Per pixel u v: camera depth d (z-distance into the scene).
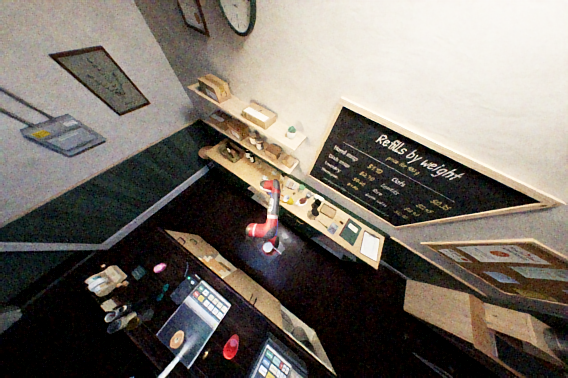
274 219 0.907
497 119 0.503
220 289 1.147
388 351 1.782
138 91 1.303
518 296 1.095
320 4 0.532
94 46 0.999
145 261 1.166
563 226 0.628
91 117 1.166
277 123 1.112
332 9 0.525
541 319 1.125
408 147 0.730
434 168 0.736
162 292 1.087
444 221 0.946
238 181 1.983
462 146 0.614
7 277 1.322
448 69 0.481
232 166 1.753
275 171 1.746
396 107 0.640
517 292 1.078
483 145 0.575
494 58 0.419
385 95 0.630
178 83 1.542
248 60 0.878
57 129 1.020
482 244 0.926
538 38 0.365
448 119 0.574
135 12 1.069
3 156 0.944
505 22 0.373
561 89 0.398
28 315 1.504
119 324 0.895
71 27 0.900
